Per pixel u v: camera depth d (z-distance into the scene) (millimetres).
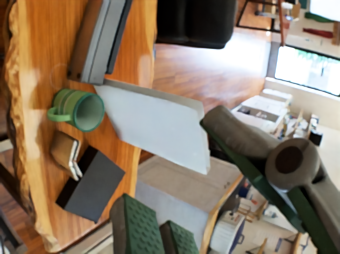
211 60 3045
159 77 2235
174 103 524
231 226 1703
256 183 65
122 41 703
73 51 569
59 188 657
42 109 548
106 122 752
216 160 2387
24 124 515
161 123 609
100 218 853
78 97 518
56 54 534
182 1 857
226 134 85
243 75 4357
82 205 692
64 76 575
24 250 475
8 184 812
